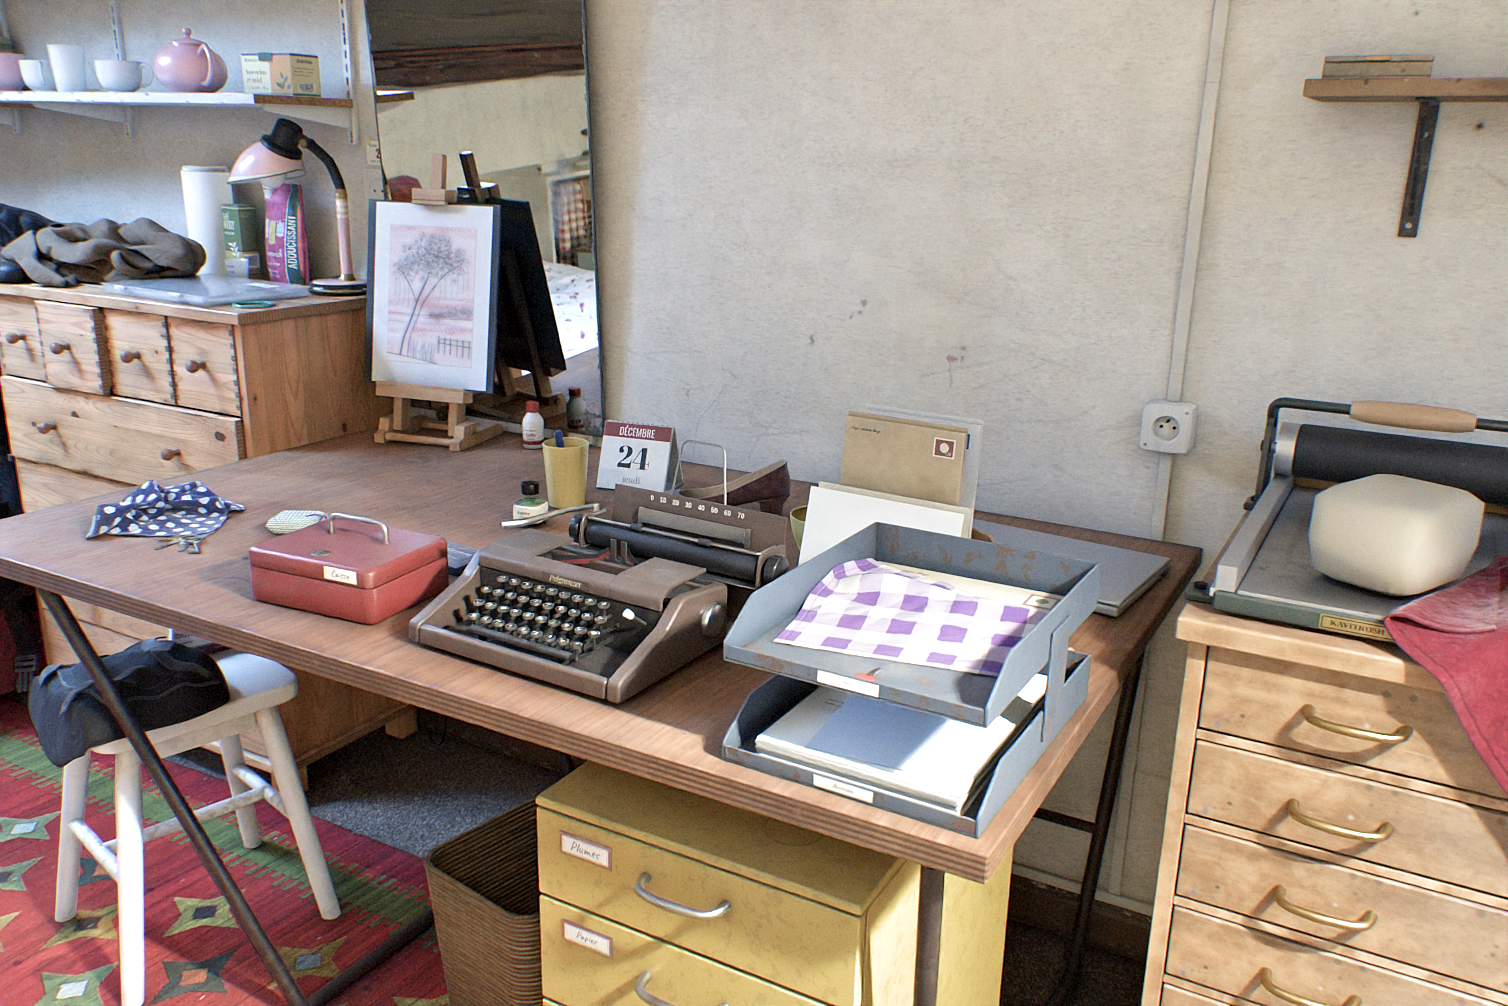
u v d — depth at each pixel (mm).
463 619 1491
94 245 2459
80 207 3015
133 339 2379
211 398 2313
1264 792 1327
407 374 2377
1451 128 1590
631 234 2246
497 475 2170
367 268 2379
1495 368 1629
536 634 1373
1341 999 1340
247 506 1961
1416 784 1251
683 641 1377
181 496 1920
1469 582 1303
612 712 1287
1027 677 1121
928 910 1123
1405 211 1631
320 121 2433
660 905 1265
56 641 2789
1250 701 1310
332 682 2563
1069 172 1837
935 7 1876
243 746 2533
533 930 1707
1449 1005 1285
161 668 1890
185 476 2121
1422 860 1263
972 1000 1616
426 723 2728
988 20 1842
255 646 1473
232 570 1676
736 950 1277
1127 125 1781
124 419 2438
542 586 1438
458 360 2339
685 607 1369
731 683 1361
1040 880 2137
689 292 2215
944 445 1501
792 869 1242
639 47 2145
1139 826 2034
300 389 2370
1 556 1712
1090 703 1332
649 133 2176
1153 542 1880
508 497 2040
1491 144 1573
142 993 1924
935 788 1102
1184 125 1744
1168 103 1747
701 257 2185
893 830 1084
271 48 2575
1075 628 1249
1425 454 1554
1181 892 1402
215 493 2026
